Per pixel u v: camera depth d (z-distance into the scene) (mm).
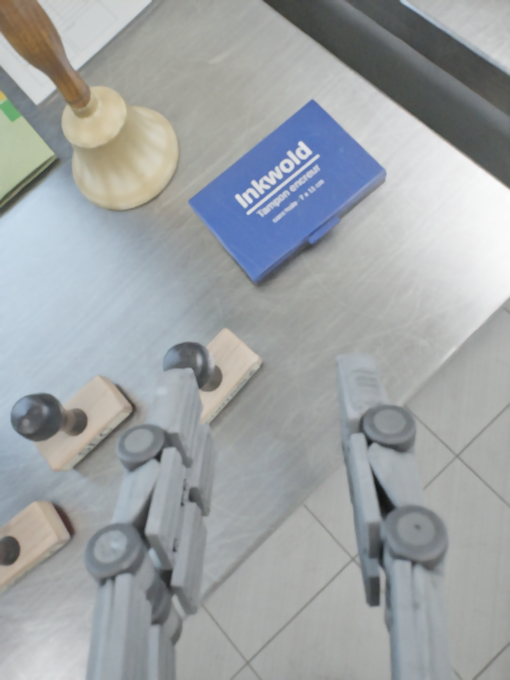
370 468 150
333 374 347
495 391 1176
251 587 1180
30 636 346
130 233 396
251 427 349
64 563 352
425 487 1162
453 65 407
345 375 177
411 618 118
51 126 430
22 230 414
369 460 150
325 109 389
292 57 404
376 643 1112
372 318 350
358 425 166
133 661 124
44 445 349
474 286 343
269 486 339
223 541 337
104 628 126
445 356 337
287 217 359
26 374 387
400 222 361
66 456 345
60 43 298
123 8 434
